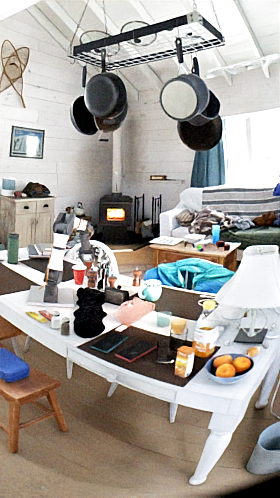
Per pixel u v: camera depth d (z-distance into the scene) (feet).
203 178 14.088
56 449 1.152
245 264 2.469
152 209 14.491
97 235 15.058
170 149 16.534
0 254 5.621
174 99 3.871
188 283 4.216
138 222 14.581
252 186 11.696
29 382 2.135
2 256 5.525
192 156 15.423
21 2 9.001
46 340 2.591
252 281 2.257
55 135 15.916
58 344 2.462
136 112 19.169
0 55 15.012
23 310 3.208
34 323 2.855
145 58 5.922
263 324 2.225
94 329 2.680
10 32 15.866
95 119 5.632
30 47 16.536
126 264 10.399
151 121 18.148
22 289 3.952
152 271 4.668
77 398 2.579
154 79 17.607
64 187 15.171
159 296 3.614
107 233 14.168
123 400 2.484
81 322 2.793
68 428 1.709
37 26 17.334
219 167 13.928
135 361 1.972
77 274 4.420
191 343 2.202
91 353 2.180
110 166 18.118
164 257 8.376
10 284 4.098
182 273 4.410
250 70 14.886
